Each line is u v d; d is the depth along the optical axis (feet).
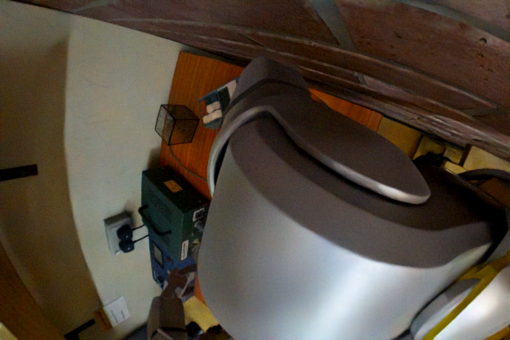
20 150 0.696
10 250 0.604
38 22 0.590
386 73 0.488
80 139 1.137
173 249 1.498
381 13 0.198
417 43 0.235
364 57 0.429
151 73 1.560
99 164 1.350
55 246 1.001
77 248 1.220
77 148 1.128
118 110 1.391
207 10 0.395
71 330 1.047
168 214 1.440
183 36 1.043
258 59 0.371
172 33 1.023
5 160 0.597
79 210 1.224
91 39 0.969
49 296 0.882
